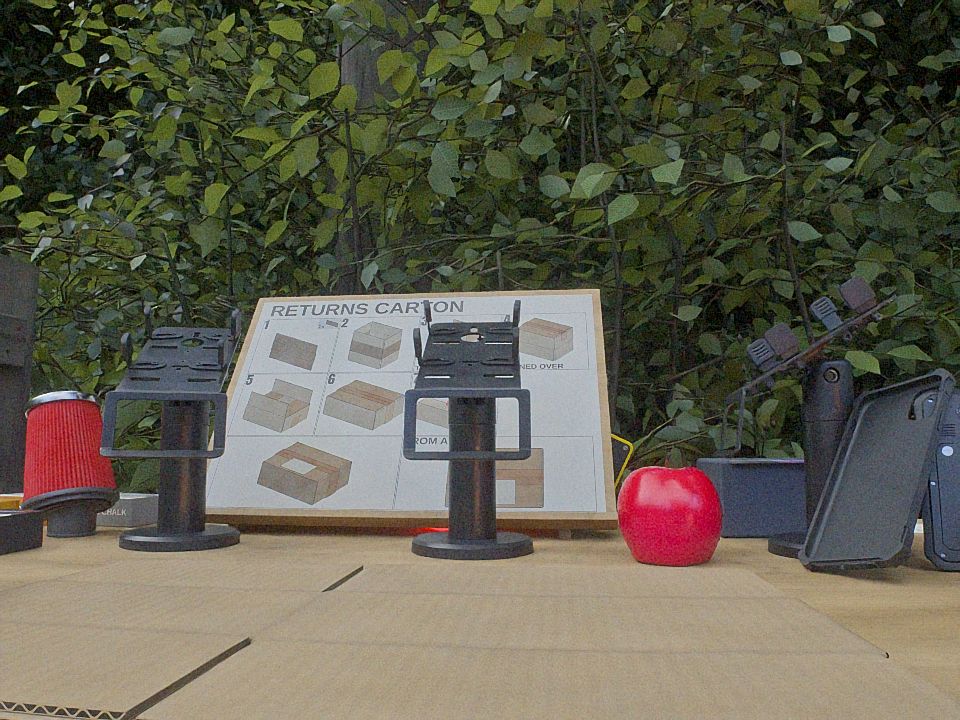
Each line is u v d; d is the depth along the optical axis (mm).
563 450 710
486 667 254
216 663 265
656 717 204
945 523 463
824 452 550
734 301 1472
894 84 4738
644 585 402
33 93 6034
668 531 499
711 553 514
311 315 868
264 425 766
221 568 456
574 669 251
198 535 589
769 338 549
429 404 763
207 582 409
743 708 210
